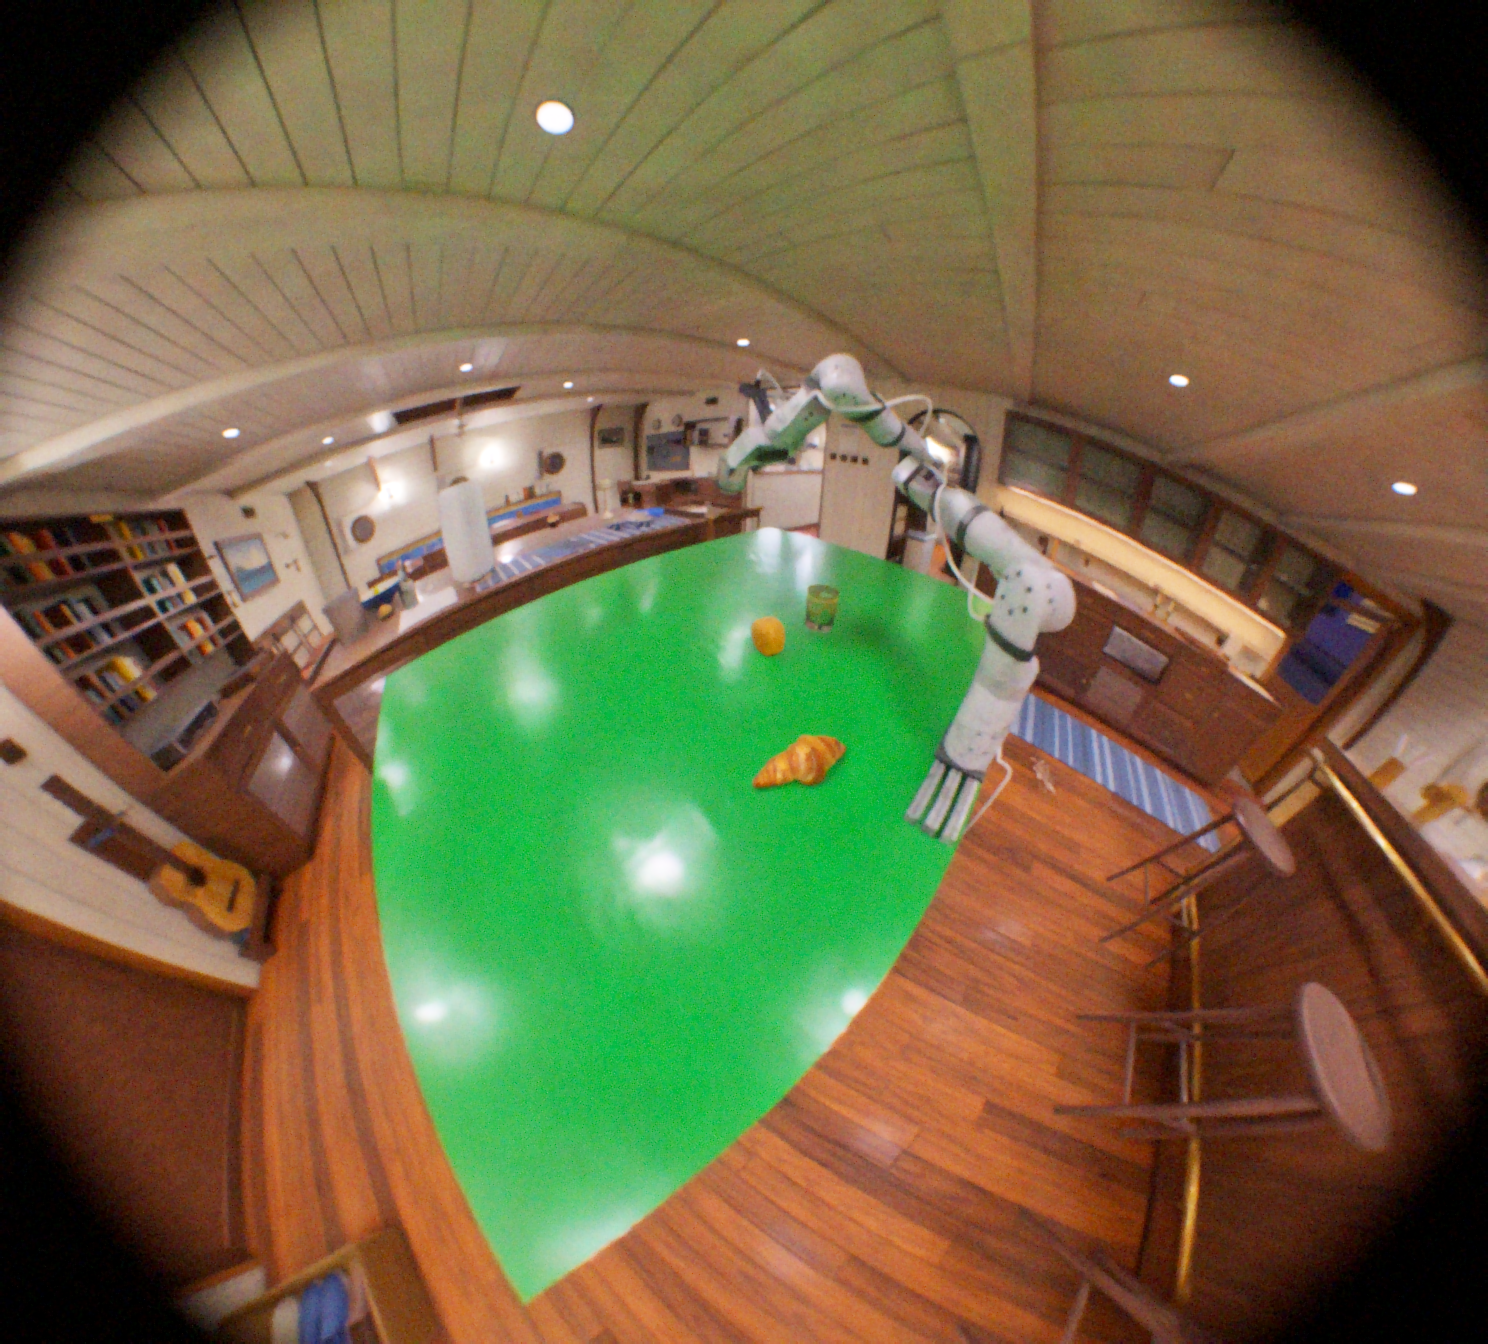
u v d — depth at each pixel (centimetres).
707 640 81.3
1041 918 80.6
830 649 79.8
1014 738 166.8
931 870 37.0
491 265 37.0
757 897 35.7
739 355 186.7
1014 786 138.8
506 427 299.3
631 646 78.6
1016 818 123.3
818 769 47.0
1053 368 84.9
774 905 34.8
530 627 86.3
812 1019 22.9
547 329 94.2
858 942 30.2
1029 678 36.7
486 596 100.7
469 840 35.3
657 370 233.8
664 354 187.5
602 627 85.8
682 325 132.7
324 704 53.8
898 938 30.0
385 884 24.2
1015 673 36.9
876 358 164.2
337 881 60.0
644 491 432.0
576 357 155.2
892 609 99.7
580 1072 15.3
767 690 67.4
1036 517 194.7
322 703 53.0
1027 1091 29.5
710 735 57.5
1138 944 51.7
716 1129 12.4
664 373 242.8
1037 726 173.1
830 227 43.7
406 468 219.5
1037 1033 44.4
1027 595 31.9
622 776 49.4
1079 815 115.8
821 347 169.4
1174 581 117.2
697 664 73.5
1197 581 100.3
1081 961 58.9
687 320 125.8
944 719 61.2
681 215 39.2
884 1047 56.7
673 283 81.6
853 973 27.1
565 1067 15.3
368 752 72.7
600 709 61.1
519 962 23.9
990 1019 55.2
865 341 143.3
